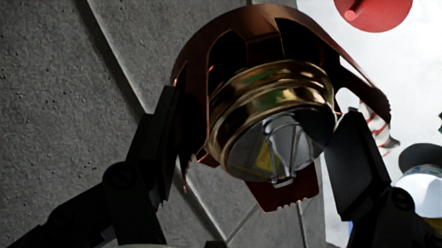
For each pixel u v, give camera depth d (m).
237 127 0.104
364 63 0.388
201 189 0.325
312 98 0.103
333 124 0.117
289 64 0.108
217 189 0.348
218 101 0.113
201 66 0.103
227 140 0.108
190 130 0.095
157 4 0.227
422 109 0.362
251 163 0.121
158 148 0.081
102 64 0.203
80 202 0.070
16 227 0.169
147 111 0.247
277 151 0.119
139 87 0.235
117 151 0.230
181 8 0.248
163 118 0.089
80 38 0.184
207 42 0.108
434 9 0.266
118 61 0.215
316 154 0.130
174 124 0.097
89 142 0.208
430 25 0.282
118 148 0.230
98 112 0.210
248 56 0.101
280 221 0.520
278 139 0.112
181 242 0.317
